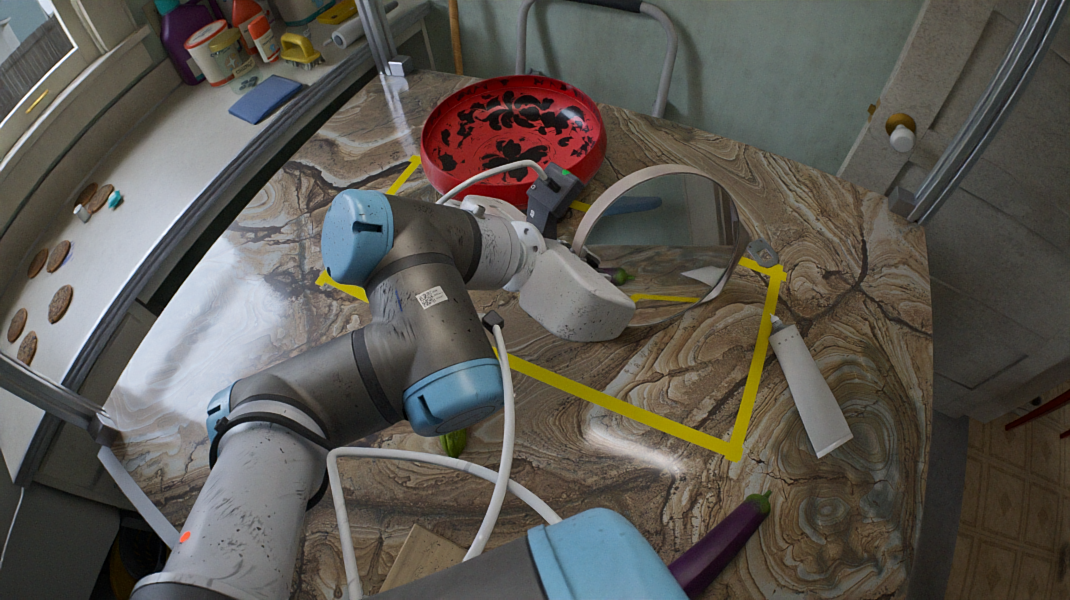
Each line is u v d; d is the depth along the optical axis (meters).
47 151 0.694
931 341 0.528
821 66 0.787
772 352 0.540
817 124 0.903
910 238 0.625
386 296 0.251
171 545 0.434
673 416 0.508
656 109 1.014
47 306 0.621
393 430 0.515
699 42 0.890
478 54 1.198
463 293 0.267
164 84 0.963
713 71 0.934
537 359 0.554
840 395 0.503
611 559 0.067
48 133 0.679
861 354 0.529
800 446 0.476
